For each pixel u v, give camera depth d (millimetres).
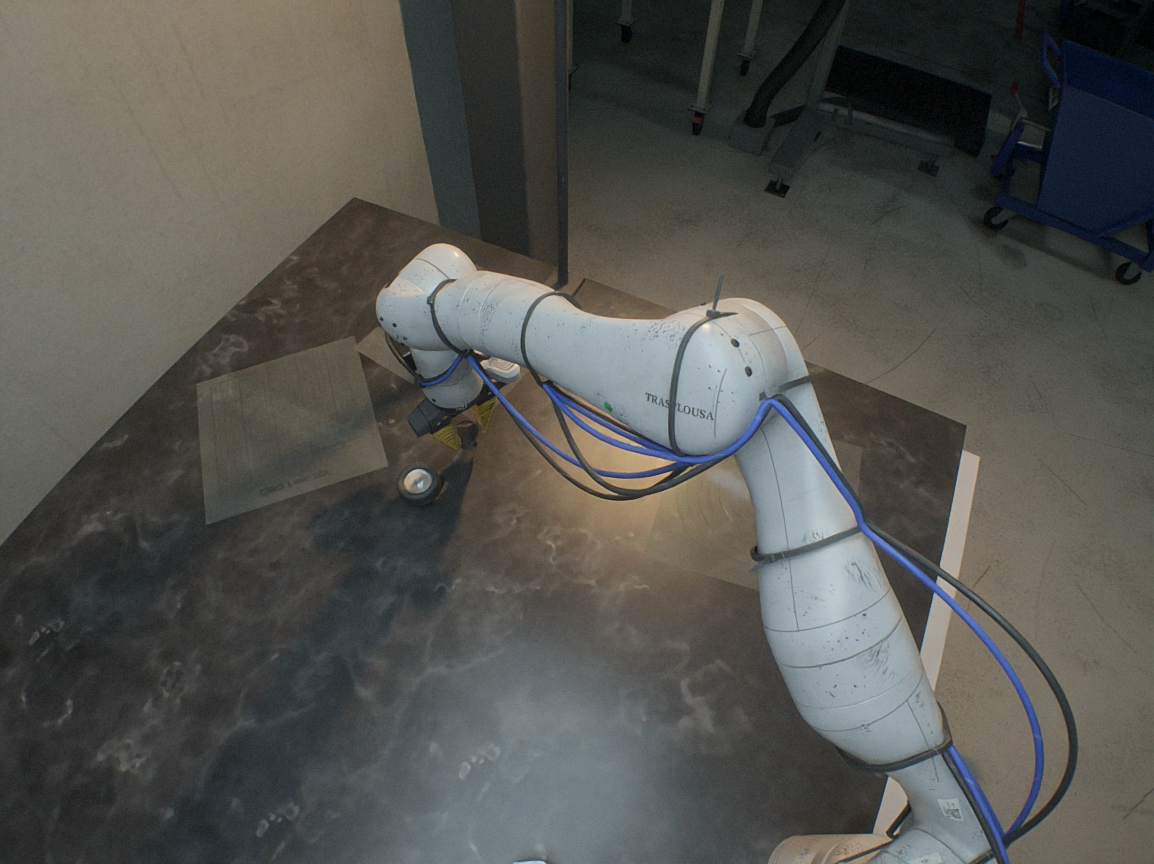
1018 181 2703
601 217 2479
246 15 986
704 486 927
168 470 935
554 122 1474
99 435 1084
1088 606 1609
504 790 706
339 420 988
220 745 723
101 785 689
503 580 848
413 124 1497
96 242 935
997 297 2270
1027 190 2667
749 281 2287
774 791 704
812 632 384
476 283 523
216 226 1133
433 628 811
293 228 1308
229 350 1068
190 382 1030
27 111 755
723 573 854
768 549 427
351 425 983
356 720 746
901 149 2803
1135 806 1318
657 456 414
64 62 769
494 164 1497
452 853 668
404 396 1014
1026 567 1678
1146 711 1443
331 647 794
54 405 979
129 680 761
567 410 474
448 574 851
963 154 2805
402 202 1594
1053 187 2214
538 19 1224
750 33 2931
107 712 737
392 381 1031
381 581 845
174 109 954
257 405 1004
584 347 425
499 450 959
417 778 711
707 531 888
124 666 771
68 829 658
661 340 378
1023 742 1422
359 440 968
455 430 979
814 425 412
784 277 2302
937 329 2172
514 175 1493
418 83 1446
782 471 424
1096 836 1289
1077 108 1971
